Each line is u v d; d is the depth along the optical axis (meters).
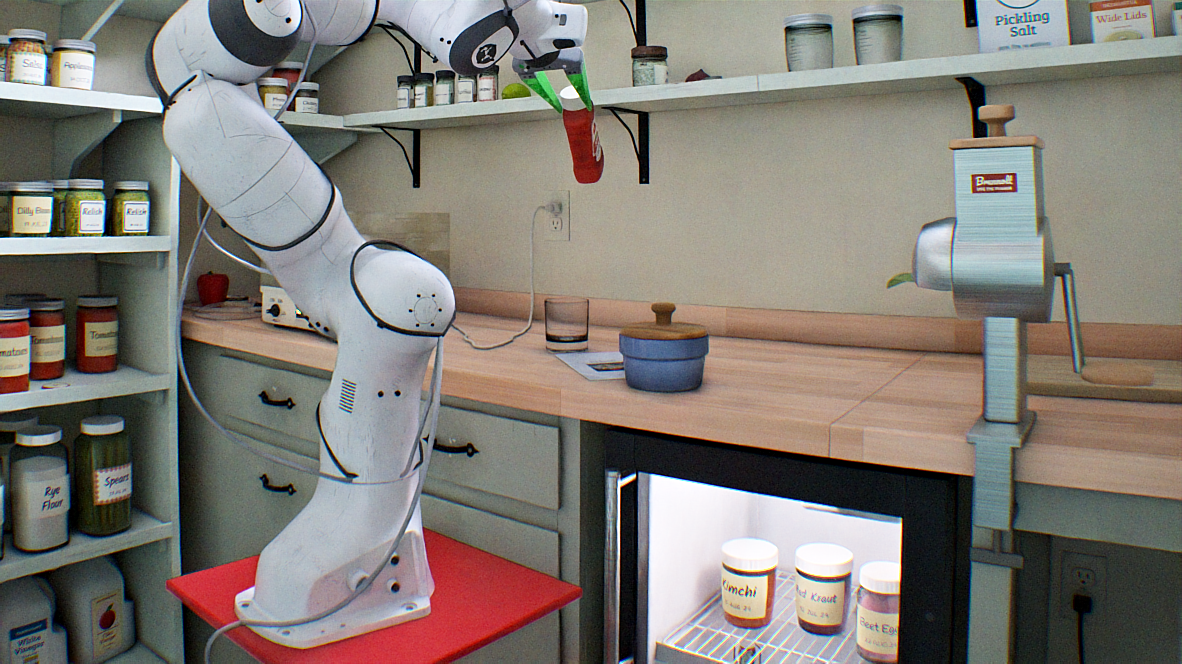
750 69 1.687
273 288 1.774
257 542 1.659
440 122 2.050
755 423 1.026
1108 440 0.822
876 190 1.508
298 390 1.608
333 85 2.489
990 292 0.887
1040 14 1.261
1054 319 1.296
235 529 1.709
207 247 2.264
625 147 1.854
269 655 0.746
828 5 1.595
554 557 1.210
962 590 0.991
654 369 1.180
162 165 1.852
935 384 1.150
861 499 0.979
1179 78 1.210
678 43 1.794
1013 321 0.891
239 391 1.730
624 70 1.872
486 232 2.077
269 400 1.625
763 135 1.657
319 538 0.837
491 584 0.920
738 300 1.657
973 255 0.902
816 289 1.561
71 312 1.949
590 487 1.232
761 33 1.678
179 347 0.851
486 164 2.096
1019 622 1.215
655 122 1.813
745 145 1.679
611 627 1.109
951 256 0.919
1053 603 1.240
